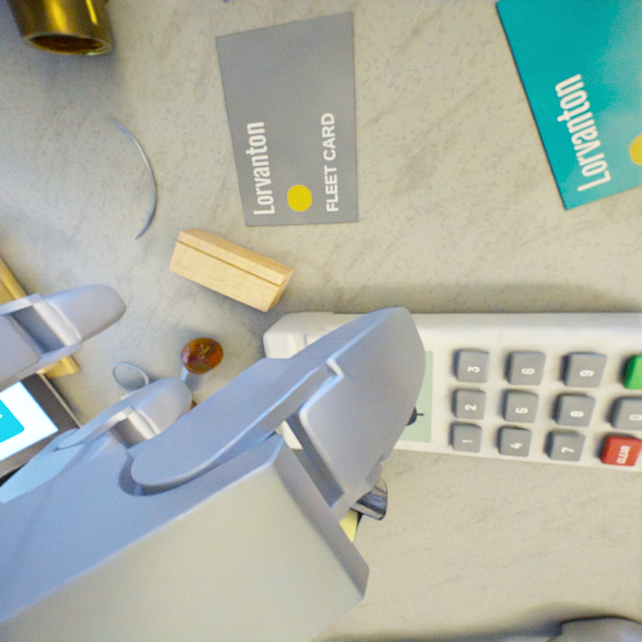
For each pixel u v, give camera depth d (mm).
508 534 222
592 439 147
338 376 52
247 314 197
